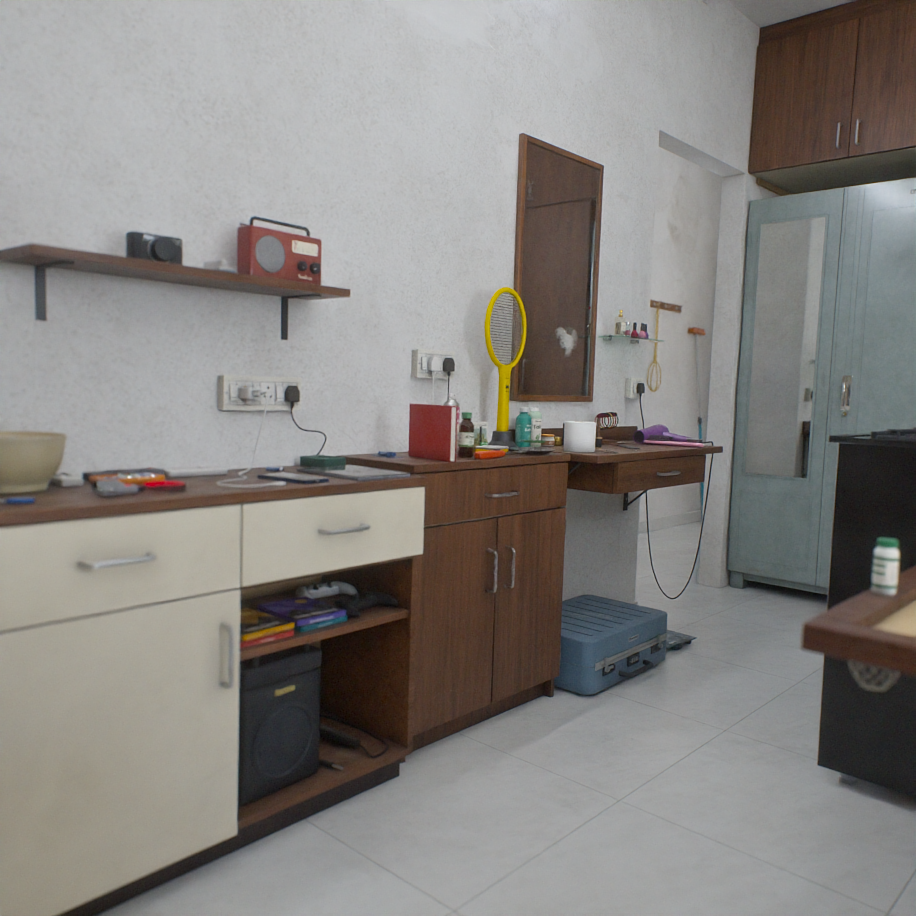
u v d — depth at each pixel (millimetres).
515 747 2304
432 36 2454
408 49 2388
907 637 1196
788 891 1685
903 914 1628
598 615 2981
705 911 1610
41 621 1368
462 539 2263
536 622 2554
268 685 1795
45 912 1416
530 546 2498
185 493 1587
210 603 1599
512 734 2390
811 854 1824
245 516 1641
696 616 3721
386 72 2334
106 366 1812
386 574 2099
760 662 3111
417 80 2424
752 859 1794
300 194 2151
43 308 1703
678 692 2769
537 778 2126
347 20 2220
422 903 1604
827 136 3850
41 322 1706
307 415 2225
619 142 3241
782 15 3935
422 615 2168
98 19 1744
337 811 1934
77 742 1430
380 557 1924
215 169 1967
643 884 1689
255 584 1696
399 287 2437
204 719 1611
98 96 1756
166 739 1554
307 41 2131
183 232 1920
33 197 1677
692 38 3594
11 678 1341
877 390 3768
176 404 1941
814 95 3882
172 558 1532
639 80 3310
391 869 1711
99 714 1454
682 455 2998
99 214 1775
